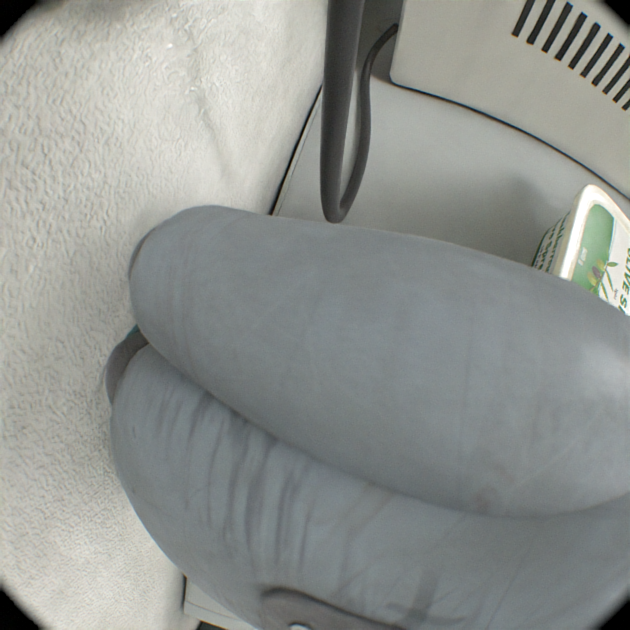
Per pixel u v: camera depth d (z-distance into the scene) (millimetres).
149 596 107
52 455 55
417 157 209
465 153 210
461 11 118
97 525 72
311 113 217
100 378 76
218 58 82
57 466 56
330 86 69
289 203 204
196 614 156
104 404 79
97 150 53
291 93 168
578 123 161
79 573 54
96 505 73
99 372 76
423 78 196
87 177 53
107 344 78
